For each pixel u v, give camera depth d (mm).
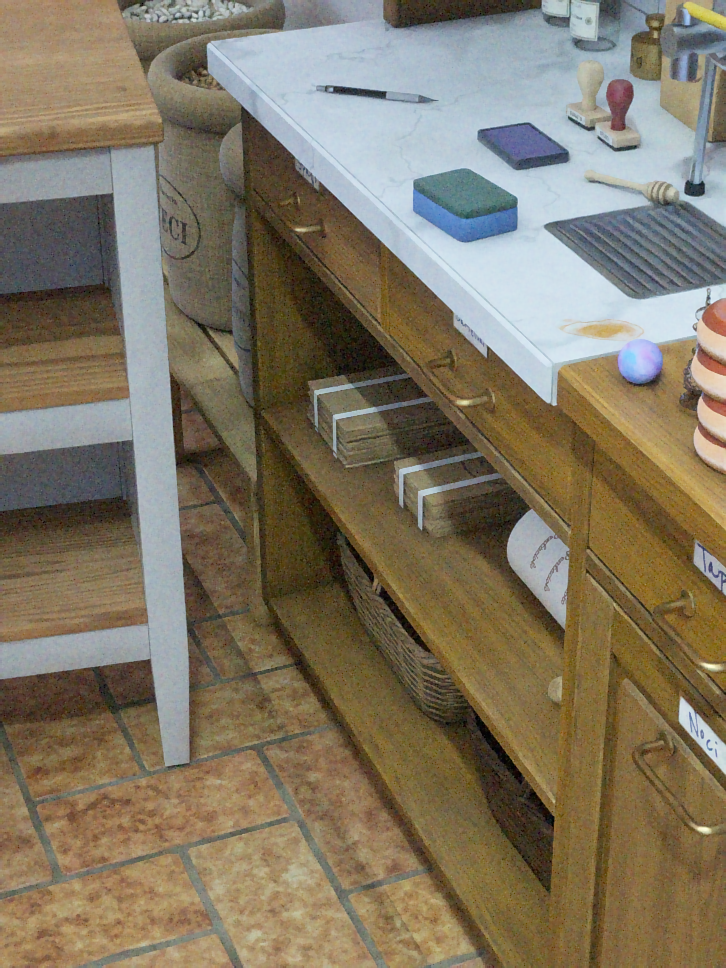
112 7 2434
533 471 1757
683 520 1441
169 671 2472
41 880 2378
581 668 1745
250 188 2393
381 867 2392
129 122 2084
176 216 2998
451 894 2217
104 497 2656
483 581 2199
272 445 2584
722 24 1624
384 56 2268
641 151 2001
